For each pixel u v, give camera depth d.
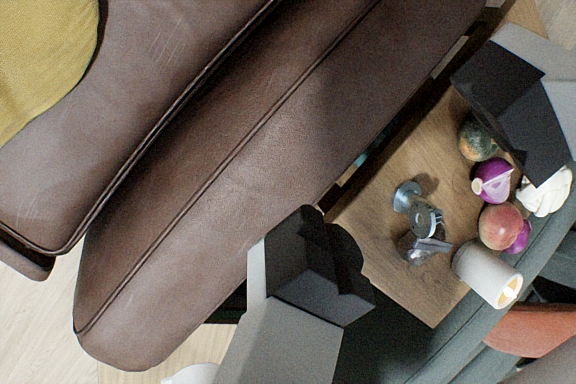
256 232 0.386
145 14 0.386
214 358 0.730
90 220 0.486
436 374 0.688
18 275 0.897
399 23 0.349
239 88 0.394
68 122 0.400
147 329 0.389
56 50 0.346
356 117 0.373
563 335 0.670
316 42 0.363
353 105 0.367
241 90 0.385
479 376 1.220
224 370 0.054
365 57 0.353
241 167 0.362
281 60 0.374
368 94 0.368
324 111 0.360
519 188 0.595
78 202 0.450
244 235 0.382
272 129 0.359
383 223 0.497
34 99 0.358
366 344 0.793
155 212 0.382
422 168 0.485
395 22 0.349
